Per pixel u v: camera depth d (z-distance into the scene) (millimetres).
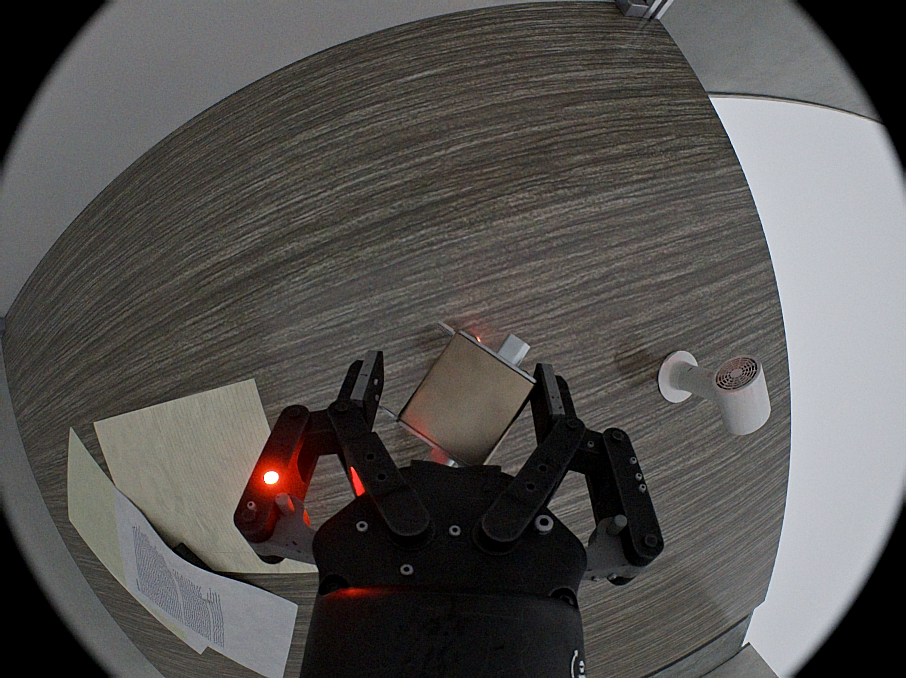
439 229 433
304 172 426
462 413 167
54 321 435
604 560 101
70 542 475
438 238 434
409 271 436
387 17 385
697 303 440
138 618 488
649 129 423
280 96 417
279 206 429
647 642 485
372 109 421
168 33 225
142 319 437
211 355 442
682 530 465
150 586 473
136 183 422
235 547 462
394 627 59
